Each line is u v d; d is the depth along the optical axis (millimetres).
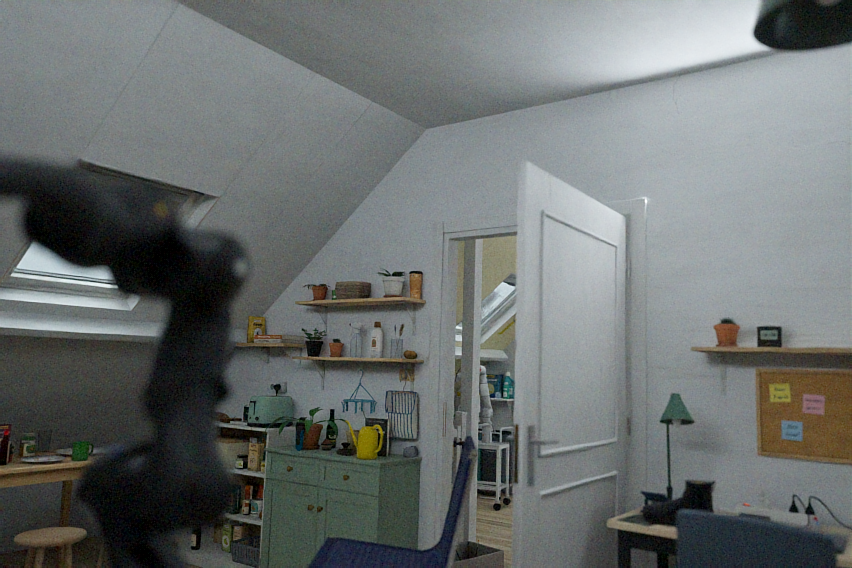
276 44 3155
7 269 3428
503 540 5456
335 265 4503
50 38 2684
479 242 5186
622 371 3270
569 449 2720
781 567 1845
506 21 2880
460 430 4954
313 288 4385
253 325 4676
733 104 3192
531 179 2556
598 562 2939
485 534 5634
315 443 4154
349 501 3761
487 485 7339
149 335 4204
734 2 2692
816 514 2774
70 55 2772
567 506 2707
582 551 2807
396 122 4013
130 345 4365
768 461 2954
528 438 2460
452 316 4019
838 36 1757
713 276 3158
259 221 4076
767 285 3028
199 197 3830
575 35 2982
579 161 3597
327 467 3888
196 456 989
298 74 3398
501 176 3856
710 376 3120
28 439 3868
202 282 1000
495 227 3829
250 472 4369
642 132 3422
